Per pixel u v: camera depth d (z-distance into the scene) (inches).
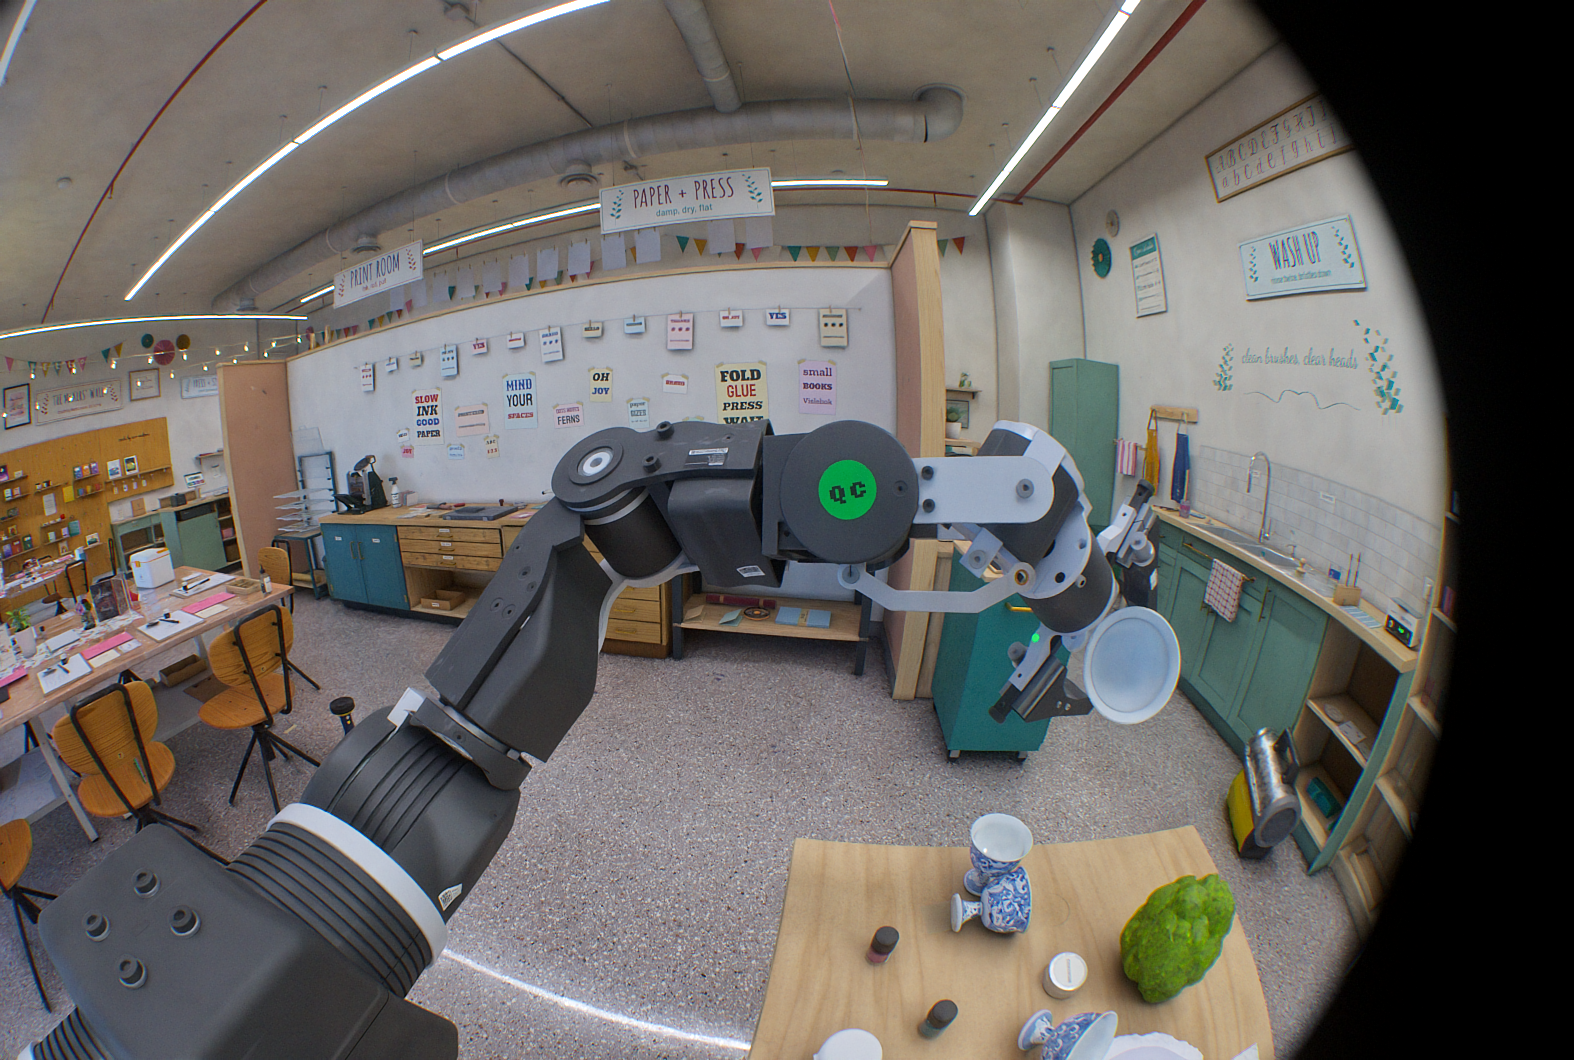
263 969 3.66
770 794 70.65
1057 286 137.58
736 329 110.51
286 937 4.19
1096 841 16.80
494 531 122.02
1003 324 164.76
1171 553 76.17
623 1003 40.07
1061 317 140.80
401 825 8.10
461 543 126.61
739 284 107.16
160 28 30.03
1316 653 25.02
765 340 108.99
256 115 77.64
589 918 51.42
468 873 7.98
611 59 89.65
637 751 83.61
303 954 4.18
